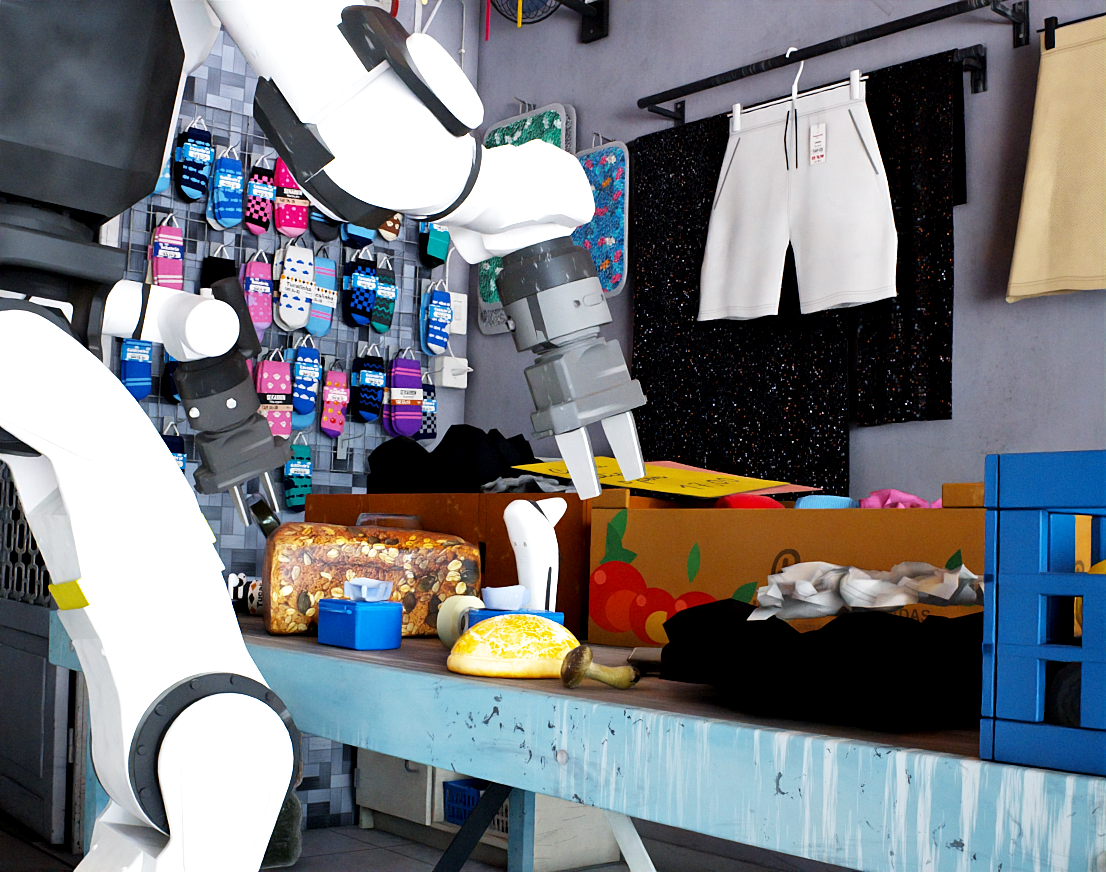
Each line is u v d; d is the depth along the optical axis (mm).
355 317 3629
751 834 815
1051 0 2623
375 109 939
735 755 830
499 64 3975
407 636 1533
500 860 3246
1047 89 2509
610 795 914
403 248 3839
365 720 1156
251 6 908
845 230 2838
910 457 2813
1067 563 754
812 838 779
